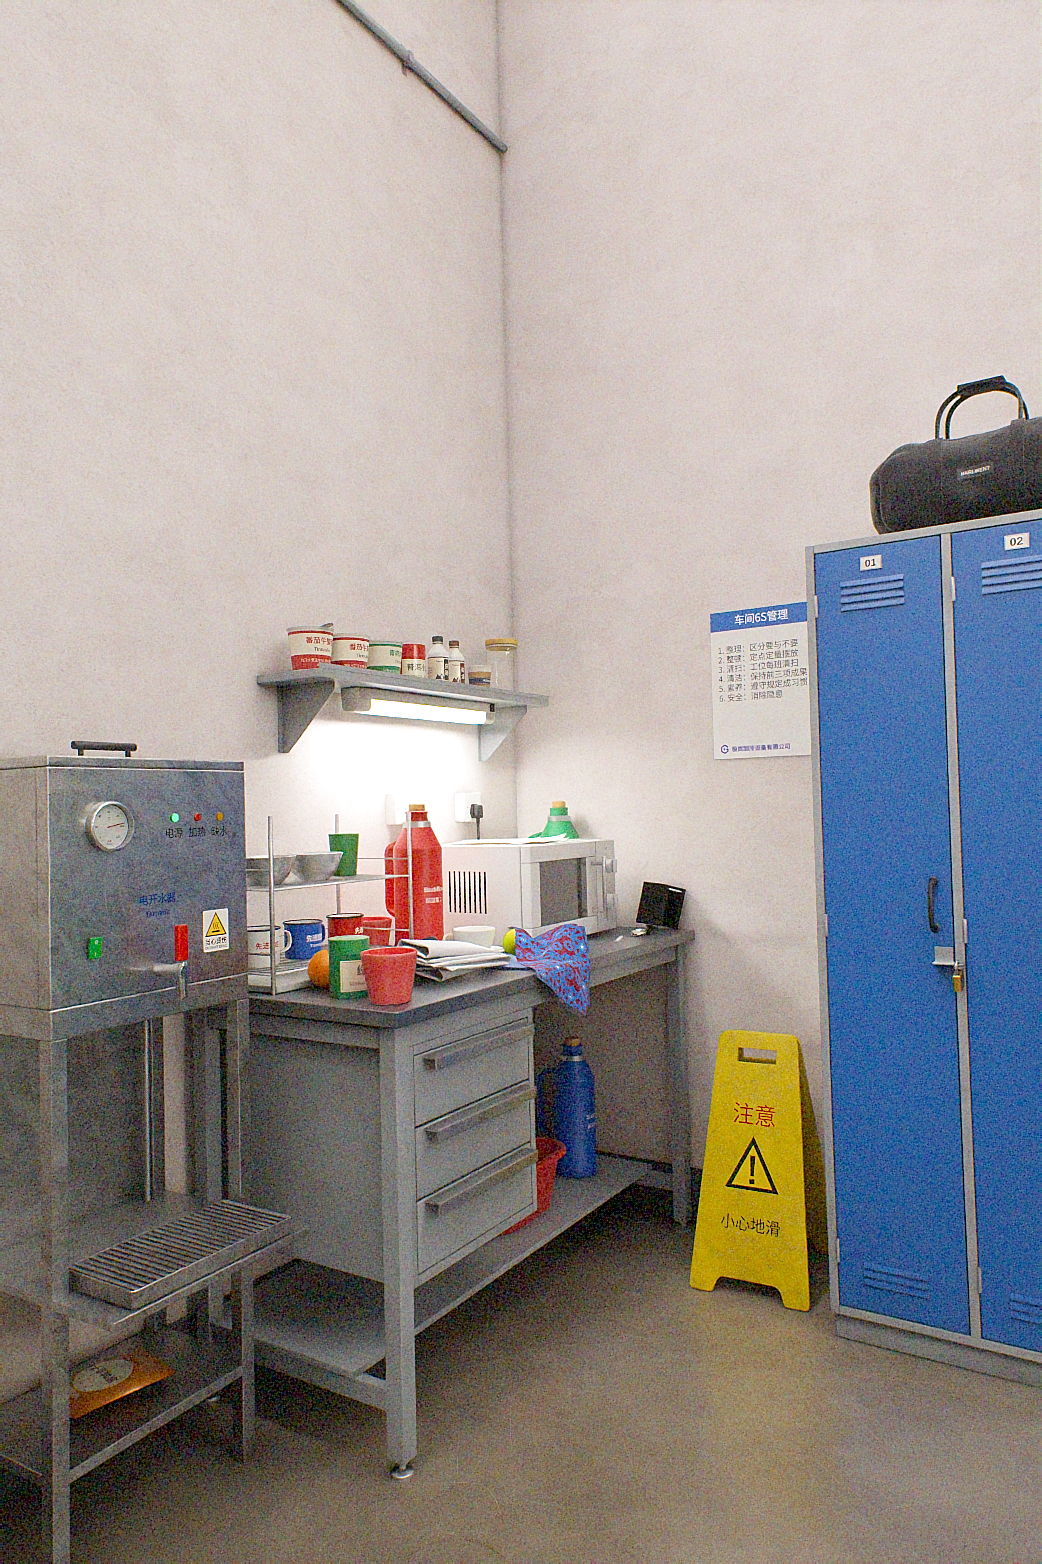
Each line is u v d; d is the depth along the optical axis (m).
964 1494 1.867
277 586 2.546
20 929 1.737
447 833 3.090
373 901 2.802
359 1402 2.192
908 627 2.318
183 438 2.323
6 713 1.955
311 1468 1.979
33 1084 1.954
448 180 3.208
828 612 2.412
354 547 2.787
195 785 1.952
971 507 2.354
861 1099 2.367
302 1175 2.129
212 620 2.373
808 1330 2.442
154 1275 1.695
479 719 3.011
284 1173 2.156
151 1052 2.153
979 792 2.239
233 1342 2.018
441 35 3.204
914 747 2.310
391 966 1.975
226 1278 2.346
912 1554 1.723
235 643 2.427
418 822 2.625
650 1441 2.034
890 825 2.336
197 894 1.947
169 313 2.304
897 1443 2.014
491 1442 2.043
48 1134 1.692
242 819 2.045
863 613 2.370
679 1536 1.774
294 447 2.611
